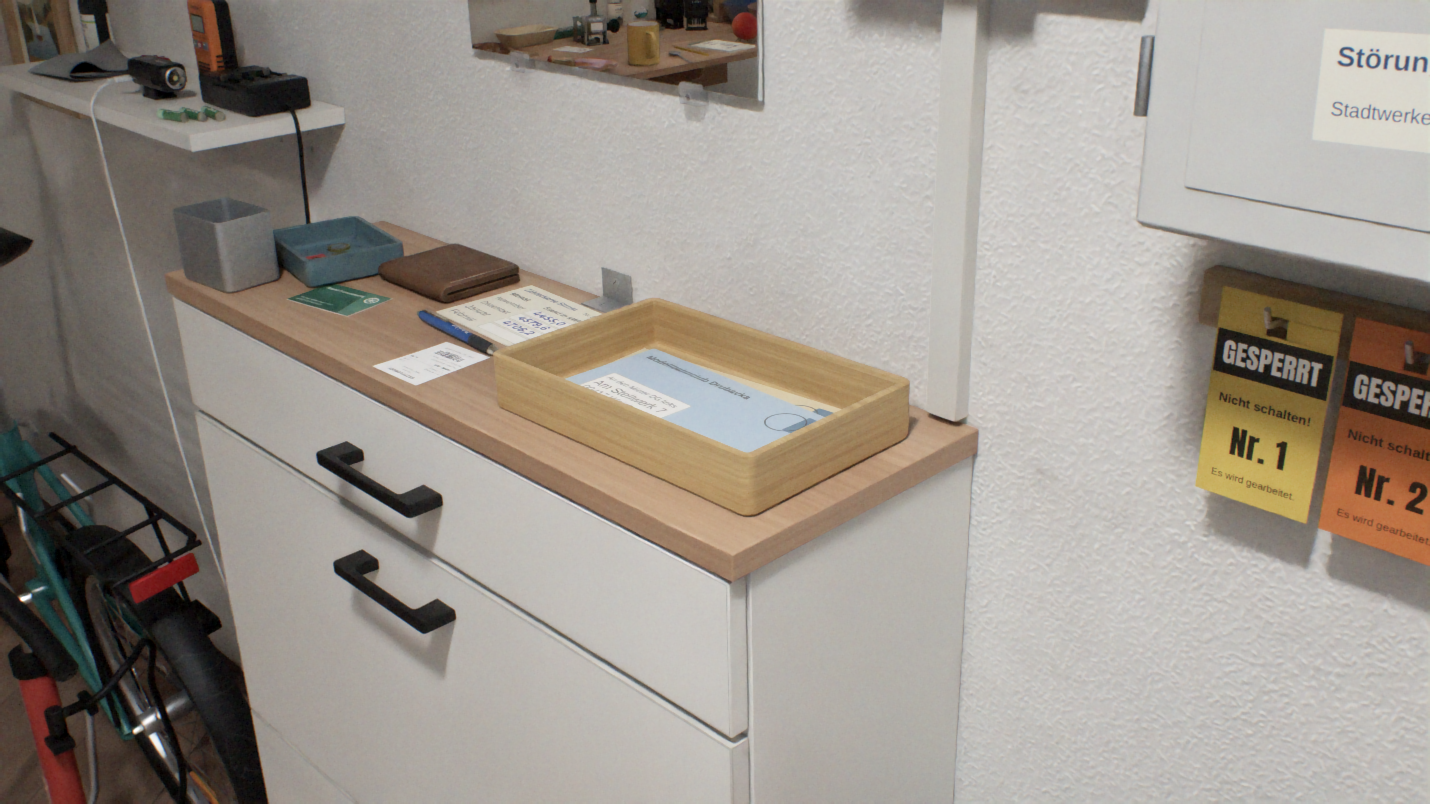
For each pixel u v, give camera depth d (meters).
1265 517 0.862
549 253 1.335
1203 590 0.911
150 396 2.274
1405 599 0.812
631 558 0.932
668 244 1.202
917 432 1.002
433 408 1.065
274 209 1.738
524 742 1.125
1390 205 0.624
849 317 1.071
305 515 1.312
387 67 1.447
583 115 1.234
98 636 2.010
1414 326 0.746
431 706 1.234
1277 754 0.907
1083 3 0.848
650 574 0.921
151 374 2.239
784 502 0.908
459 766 1.229
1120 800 1.017
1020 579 1.024
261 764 1.625
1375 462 0.769
